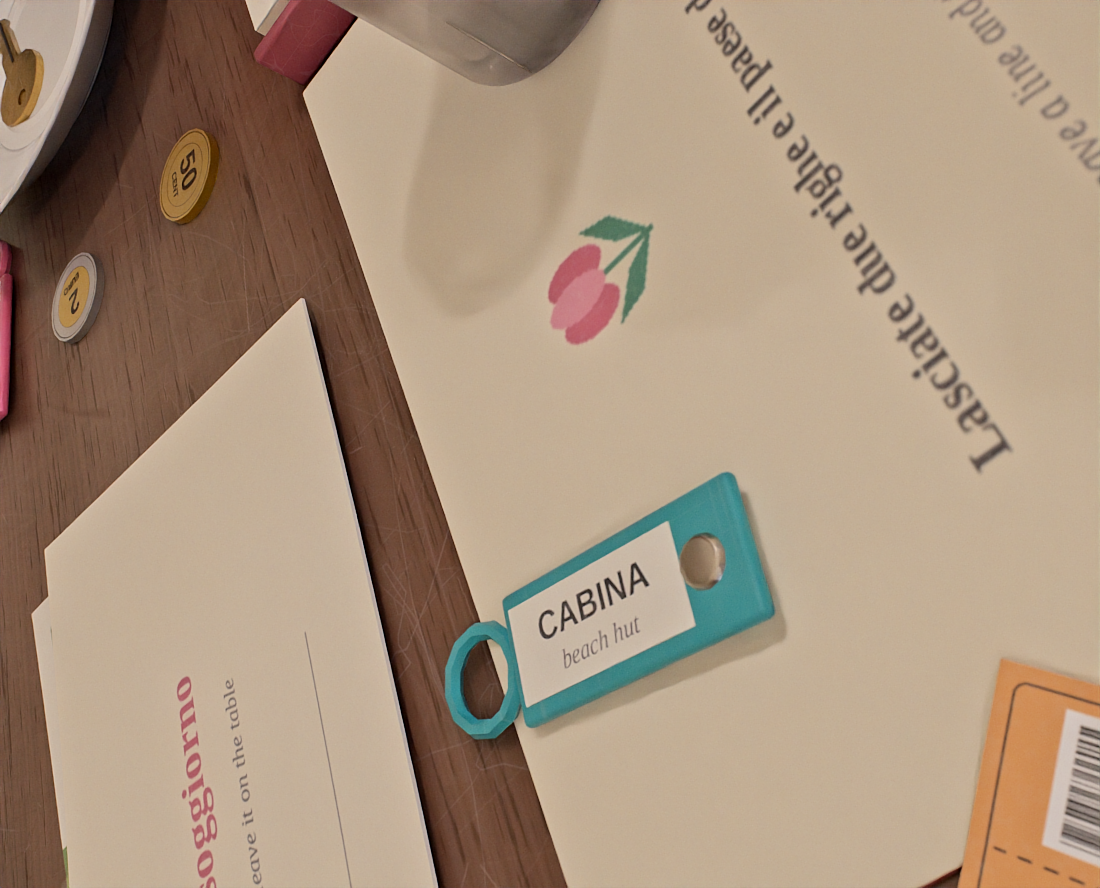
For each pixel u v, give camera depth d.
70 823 0.285
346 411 0.254
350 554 0.238
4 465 0.367
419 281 0.242
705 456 0.184
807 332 0.176
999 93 0.163
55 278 0.368
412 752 0.219
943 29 0.170
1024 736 0.143
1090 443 0.146
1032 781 0.142
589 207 0.212
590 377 0.204
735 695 0.172
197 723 0.260
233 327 0.292
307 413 0.257
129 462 0.314
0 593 0.351
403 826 0.212
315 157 0.281
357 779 0.223
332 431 0.250
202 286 0.306
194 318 0.306
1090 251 0.150
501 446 0.216
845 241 0.174
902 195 0.169
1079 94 0.155
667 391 0.192
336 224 0.270
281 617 0.248
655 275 0.198
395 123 0.258
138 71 0.355
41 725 0.318
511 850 0.198
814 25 0.186
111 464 0.321
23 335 0.376
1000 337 0.156
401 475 0.237
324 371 0.262
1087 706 0.139
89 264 0.348
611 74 0.215
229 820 0.245
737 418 0.181
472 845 0.205
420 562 0.228
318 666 0.237
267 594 0.253
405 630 0.227
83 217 0.362
